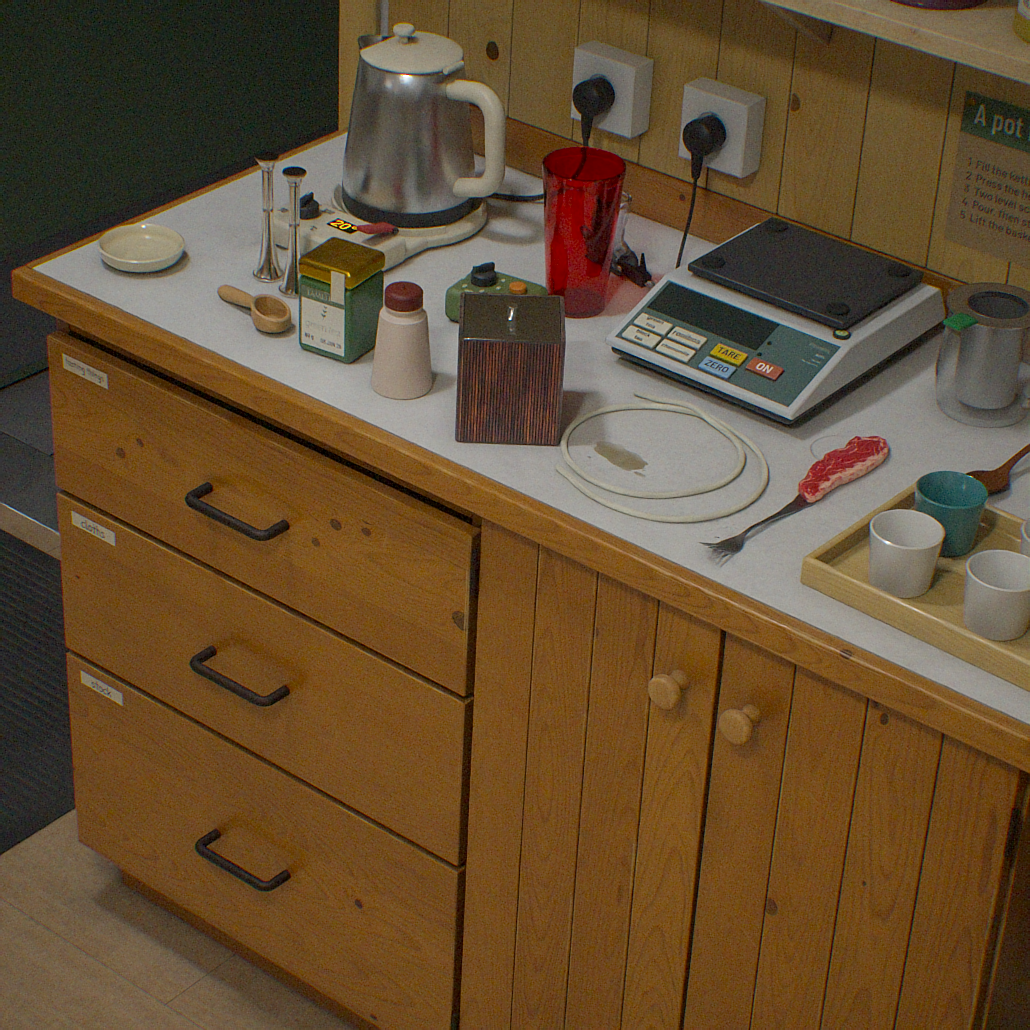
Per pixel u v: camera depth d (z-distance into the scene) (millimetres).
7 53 4033
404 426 2487
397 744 2671
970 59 2334
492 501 2395
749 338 2560
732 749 2359
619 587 2368
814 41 2671
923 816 2241
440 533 2495
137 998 3082
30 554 3888
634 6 2802
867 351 2562
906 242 2699
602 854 2535
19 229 4199
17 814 3361
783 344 2547
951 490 2341
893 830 2271
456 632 2539
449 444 2462
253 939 2991
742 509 2385
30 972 3112
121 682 2956
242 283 2729
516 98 2966
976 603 2193
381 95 2751
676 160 2852
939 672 2175
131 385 2714
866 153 2686
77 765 3083
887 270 2641
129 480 2784
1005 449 2502
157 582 2827
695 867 2457
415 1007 2840
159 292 2703
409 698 2628
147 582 2839
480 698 2558
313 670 2712
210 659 2822
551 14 2882
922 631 2209
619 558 2318
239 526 2629
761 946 2441
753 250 2669
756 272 2626
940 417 2551
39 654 3665
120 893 3243
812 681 2260
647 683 2396
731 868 2424
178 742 2926
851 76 2659
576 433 2491
